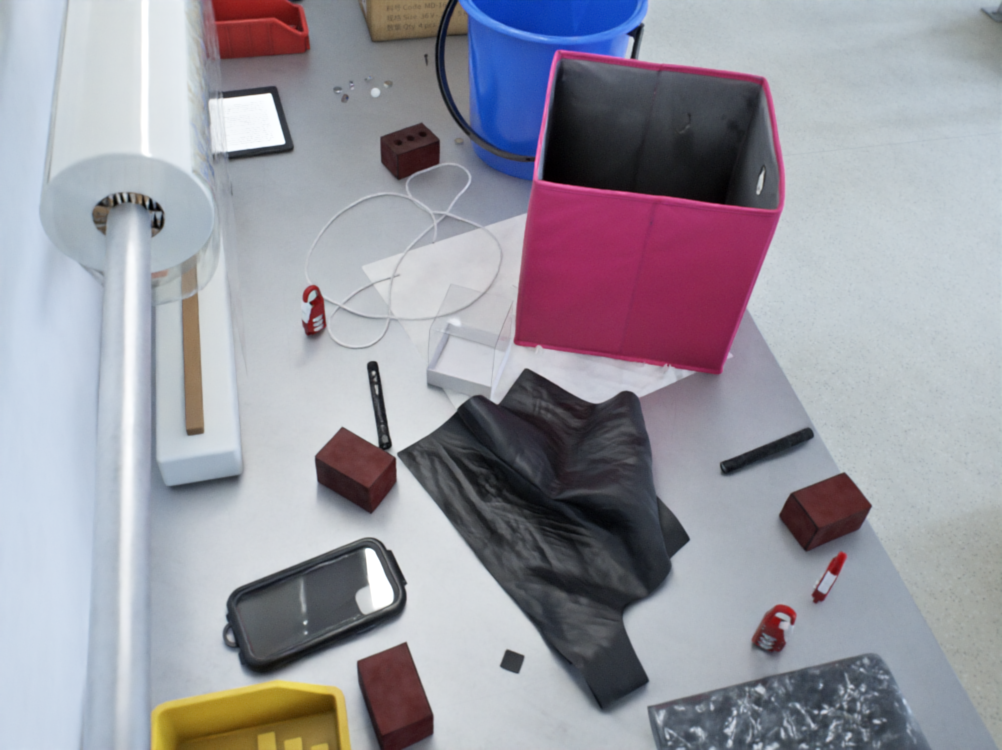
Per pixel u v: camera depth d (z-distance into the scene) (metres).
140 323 0.528
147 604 0.423
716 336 1.201
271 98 1.586
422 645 0.973
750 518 1.105
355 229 1.393
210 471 1.064
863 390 2.306
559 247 1.124
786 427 1.201
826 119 3.090
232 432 1.061
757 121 1.254
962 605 1.932
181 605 0.983
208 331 1.158
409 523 1.068
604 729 0.929
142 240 0.574
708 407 1.214
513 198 1.467
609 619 0.971
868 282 2.572
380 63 1.695
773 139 1.159
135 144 0.572
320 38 1.736
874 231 2.720
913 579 1.964
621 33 1.322
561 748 0.914
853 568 1.070
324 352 1.229
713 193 1.375
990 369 2.385
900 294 2.548
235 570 1.014
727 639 1.002
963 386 2.339
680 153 1.333
